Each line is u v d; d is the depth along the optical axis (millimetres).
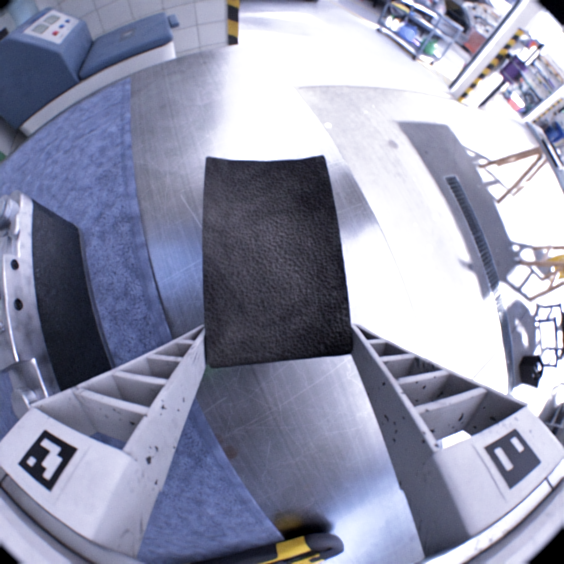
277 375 138
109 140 151
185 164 157
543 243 1454
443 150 1379
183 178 155
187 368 68
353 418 137
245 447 127
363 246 159
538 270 1353
